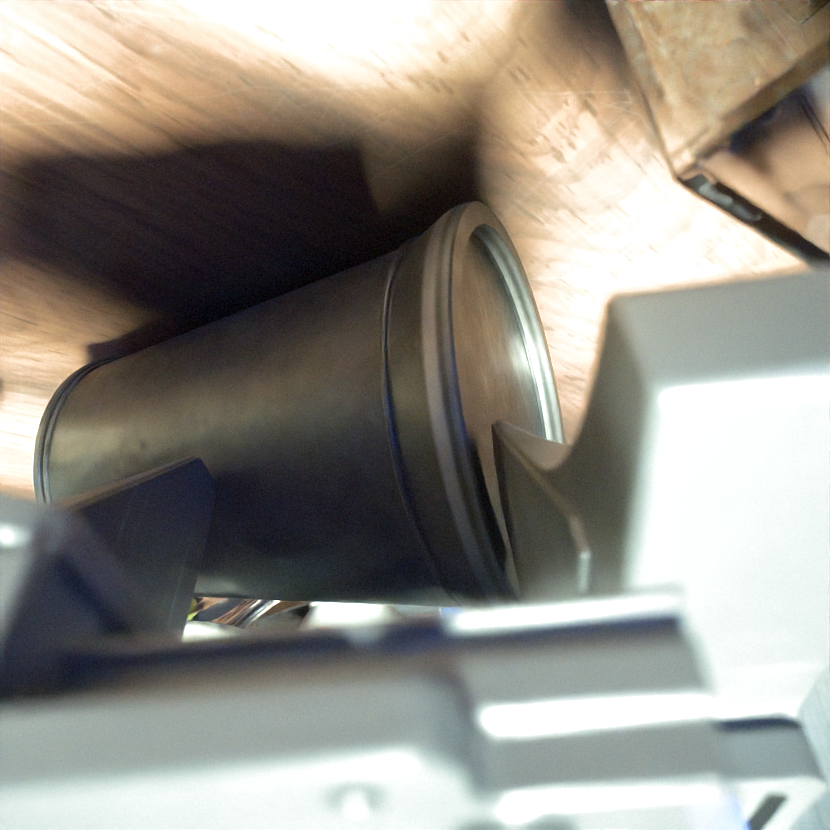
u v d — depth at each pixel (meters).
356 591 0.174
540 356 0.228
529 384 0.225
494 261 0.207
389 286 0.158
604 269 0.227
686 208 0.205
